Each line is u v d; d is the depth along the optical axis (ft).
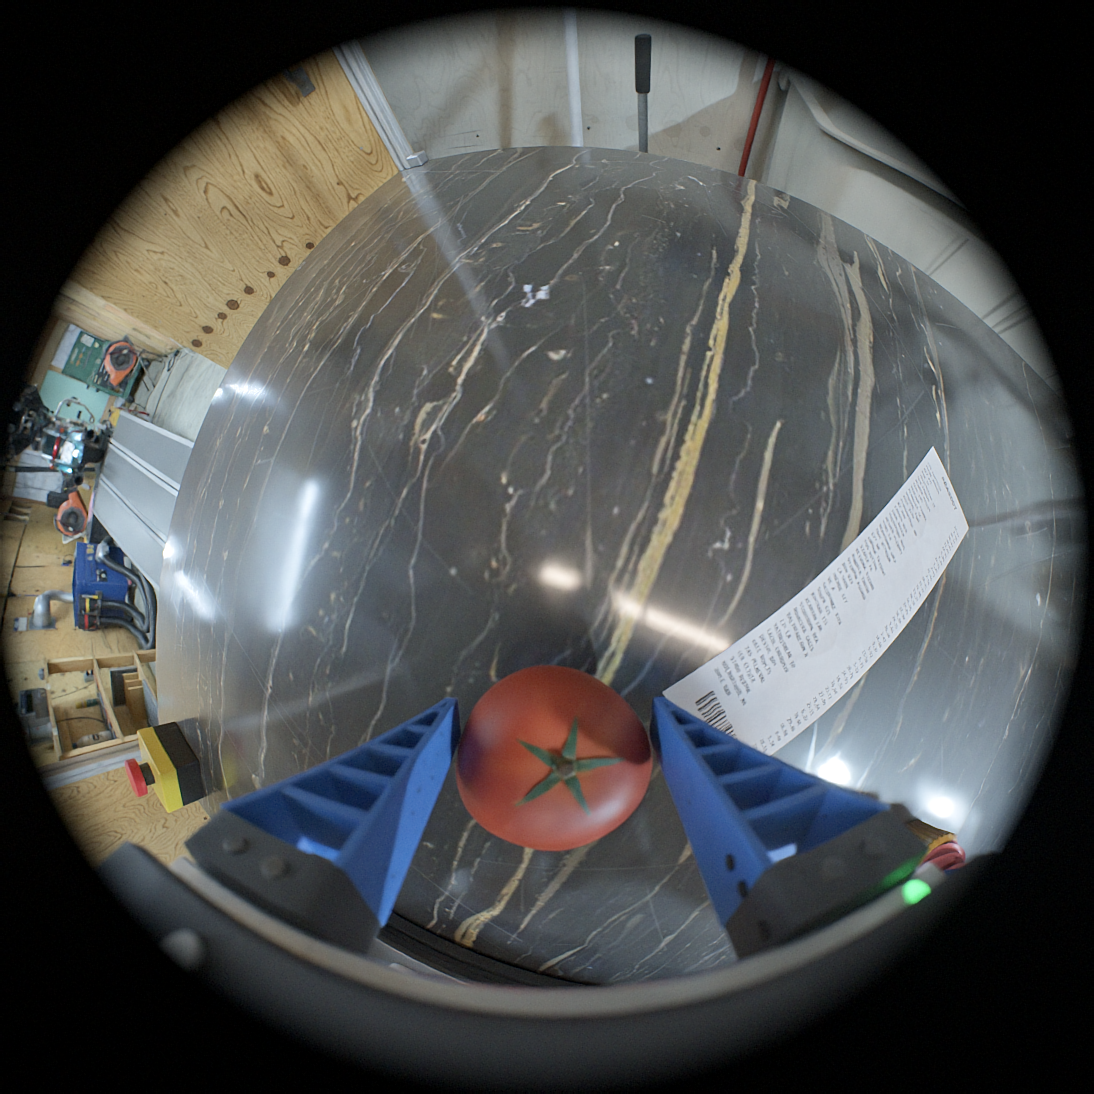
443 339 0.516
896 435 0.361
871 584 0.359
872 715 0.335
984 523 0.290
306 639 0.510
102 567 3.938
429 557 0.479
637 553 0.432
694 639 0.409
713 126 0.794
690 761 0.215
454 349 0.509
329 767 0.188
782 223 0.423
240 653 0.548
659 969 0.322
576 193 0.519
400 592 0.483
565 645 0.437
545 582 0.448
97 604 3.491
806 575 0.386
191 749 0.596
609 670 0.424
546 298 0.491
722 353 0.432
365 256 0.609
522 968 0.372
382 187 0.693
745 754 0.209
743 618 0.399
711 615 0.408
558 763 0.264
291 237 1.408
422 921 0.423
